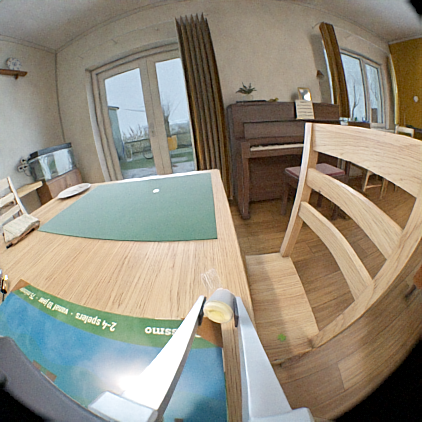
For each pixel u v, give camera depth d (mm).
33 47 1071
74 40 1471
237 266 223
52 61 1522
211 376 54
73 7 840
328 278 664
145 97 1965
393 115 1249
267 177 1630
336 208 1109
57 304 106
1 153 962
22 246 285
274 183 1644
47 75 1504
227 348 107
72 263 250
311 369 222
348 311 135
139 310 165
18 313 71
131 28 1442
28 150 1366
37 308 91
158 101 1972
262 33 1345
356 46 1054
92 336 81
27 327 61
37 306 93
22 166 1252
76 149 2070
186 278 217
